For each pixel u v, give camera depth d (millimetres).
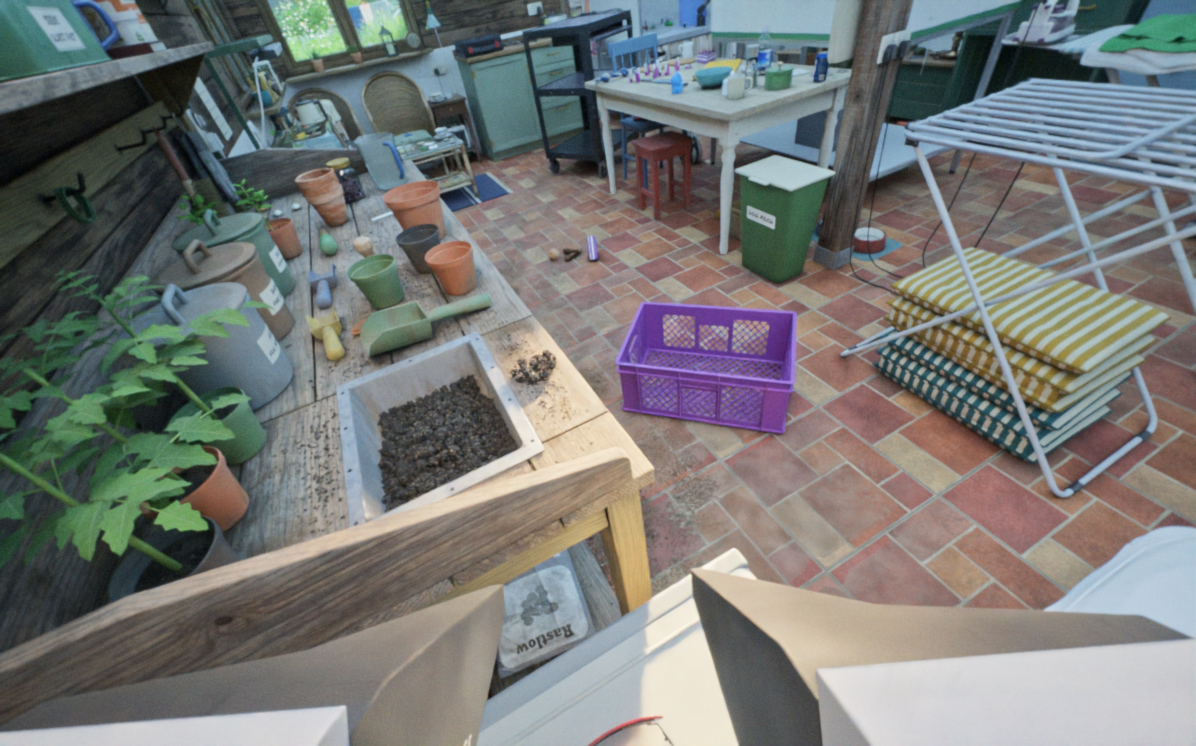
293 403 717
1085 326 1263
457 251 910
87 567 503
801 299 2216
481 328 799
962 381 1492
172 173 1263
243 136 2272
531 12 4515
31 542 458
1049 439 1347
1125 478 1345
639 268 2659
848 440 1579
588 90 3426
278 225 1171
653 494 1530
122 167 938
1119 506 1288
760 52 2469
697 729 390
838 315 2087
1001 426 1434
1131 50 1415
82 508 357
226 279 759
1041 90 1332
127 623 325
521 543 490
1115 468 1371
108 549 537
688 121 2446
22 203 636
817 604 62
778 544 1345
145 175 1105
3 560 350
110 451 452
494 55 4137
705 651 432
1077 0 1632
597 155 3726
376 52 4179
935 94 3482
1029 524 1287
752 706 60
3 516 320
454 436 658
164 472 371
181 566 447
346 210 1295
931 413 1614
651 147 2833
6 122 732
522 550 498
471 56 4105
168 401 761
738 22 2947
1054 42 1634
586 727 402
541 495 461
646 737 391
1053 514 1298
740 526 1403
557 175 4099
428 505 418
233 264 770
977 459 1457
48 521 376
